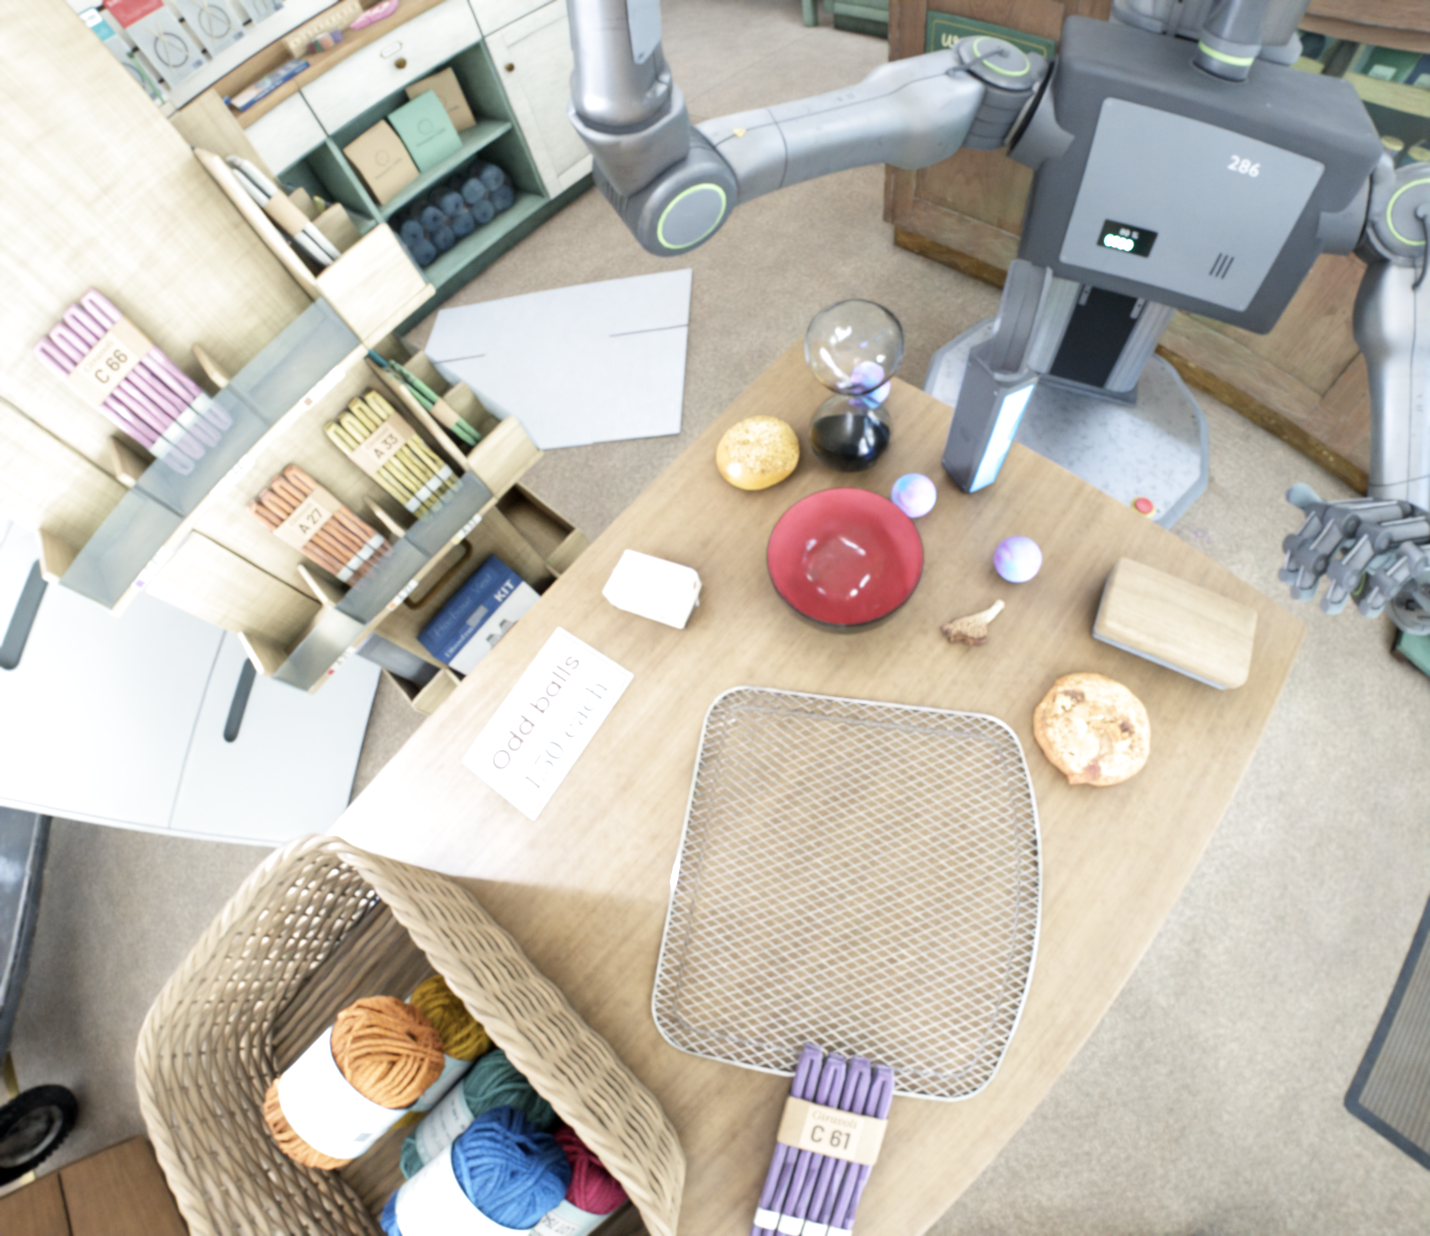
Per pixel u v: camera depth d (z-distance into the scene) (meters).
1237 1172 0.728
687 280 1.746
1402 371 0.492
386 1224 0.249
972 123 0.584
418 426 0.599
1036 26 0.918
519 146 1.753
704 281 1.746
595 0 0.287
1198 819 0.382
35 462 0.322
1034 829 0.402
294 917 0.384
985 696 0.443
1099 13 0.812
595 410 1.594
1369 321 0.500
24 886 0.998
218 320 0.390
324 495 0.534
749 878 0.420
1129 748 0.400
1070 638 0.449
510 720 0.494
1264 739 1.024
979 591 0.476
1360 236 0.478
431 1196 0.252
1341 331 0.936
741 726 0.452
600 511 1.468
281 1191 0.309
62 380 0.314
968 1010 0.355
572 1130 0.329
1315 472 1.213
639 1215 0.331
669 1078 0.374
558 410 1.617
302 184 1.577
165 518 0.401
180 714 0.865
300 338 0.453
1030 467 0.512
